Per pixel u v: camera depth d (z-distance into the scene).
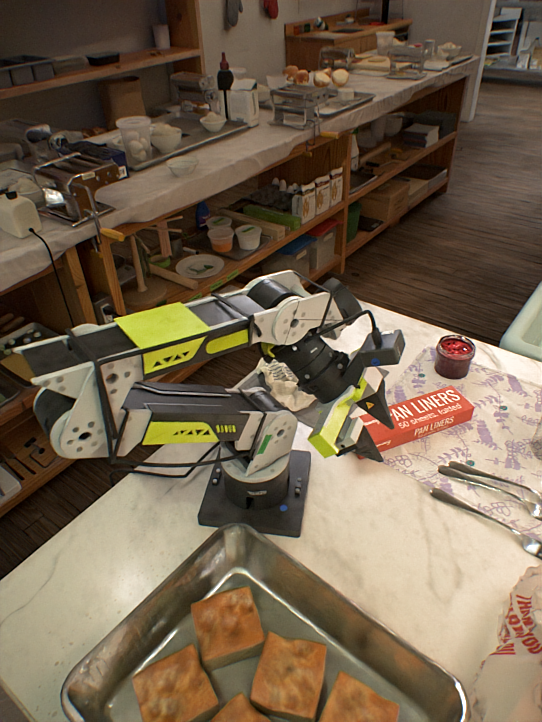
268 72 4.686
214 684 0.565
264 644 0.566
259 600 0.636
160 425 0.537
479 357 0.992
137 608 0.570
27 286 1.876
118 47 3.465
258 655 0.587
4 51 2.933
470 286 2.954
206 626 0.591
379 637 0.548
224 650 0.561
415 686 0.535
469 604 0.627
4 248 1.441
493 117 5.669
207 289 2.169
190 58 3.641
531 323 1.078
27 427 2.012
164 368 0.504
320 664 0.548
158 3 3.570
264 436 0.655
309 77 3.128
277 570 0.627
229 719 0.511
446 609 0.623
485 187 4.105
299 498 0.735
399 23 5.157
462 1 5.049
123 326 0.511
